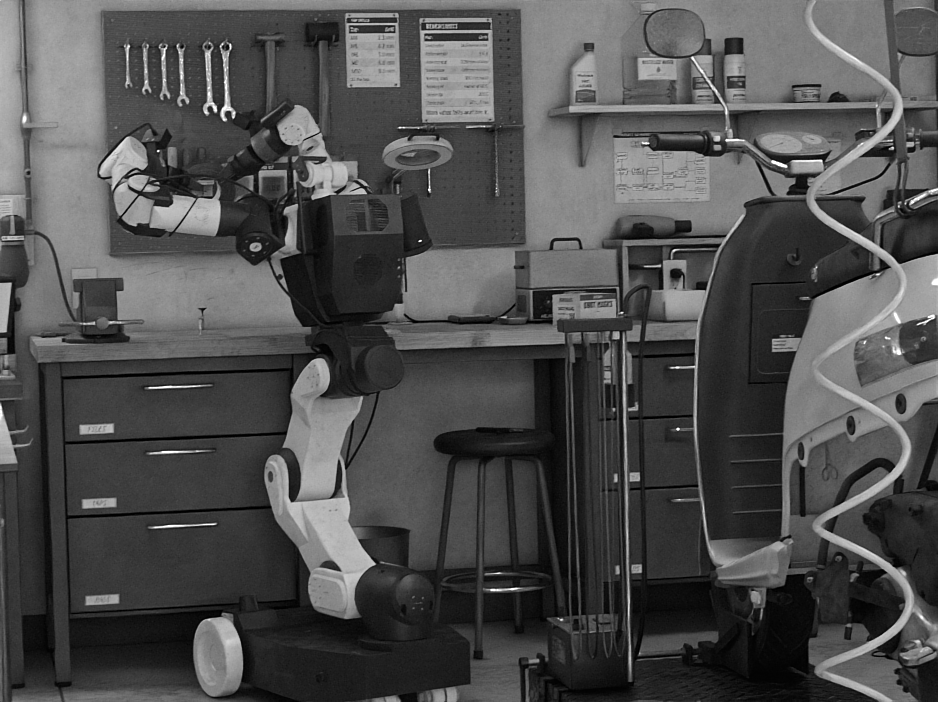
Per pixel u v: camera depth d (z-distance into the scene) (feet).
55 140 21.685
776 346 15.514
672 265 22.347
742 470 15.601
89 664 21.024
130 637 22.033
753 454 15.609
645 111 22.100
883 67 23.431
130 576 20.161
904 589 7.507
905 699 18.652
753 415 15.569
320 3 22.165
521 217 22.607
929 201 12.356
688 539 21.249
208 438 20.256
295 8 22.115
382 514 22.521
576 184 22.793
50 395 19.871
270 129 20.034
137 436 20.119
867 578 23.629
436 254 22.521
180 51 21.743
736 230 15.543
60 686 20.002
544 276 21.699
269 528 20.406
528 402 22.787
